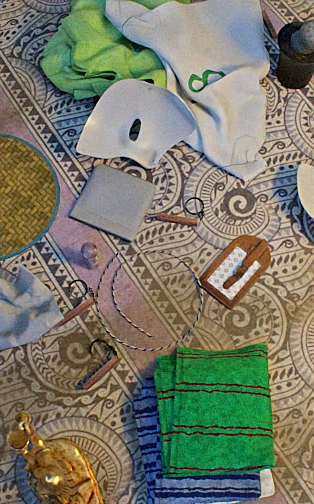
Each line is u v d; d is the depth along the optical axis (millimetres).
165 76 1136
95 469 982
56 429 1003
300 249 1109
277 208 1133
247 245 1103
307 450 996
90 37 1134
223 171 1152
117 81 1090
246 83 1160
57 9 1269
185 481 949
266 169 1155
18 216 1110
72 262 1094
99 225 1106
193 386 983
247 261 1089
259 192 1143
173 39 1142
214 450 950
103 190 1123
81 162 1155
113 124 1135
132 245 1104
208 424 964
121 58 1145
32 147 1151
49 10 1267
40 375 1031
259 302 1075
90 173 1148
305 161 1163
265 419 973
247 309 1071
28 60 1226
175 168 1150
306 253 1107
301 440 1000
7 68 1219
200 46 1177
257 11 1243
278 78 1211
